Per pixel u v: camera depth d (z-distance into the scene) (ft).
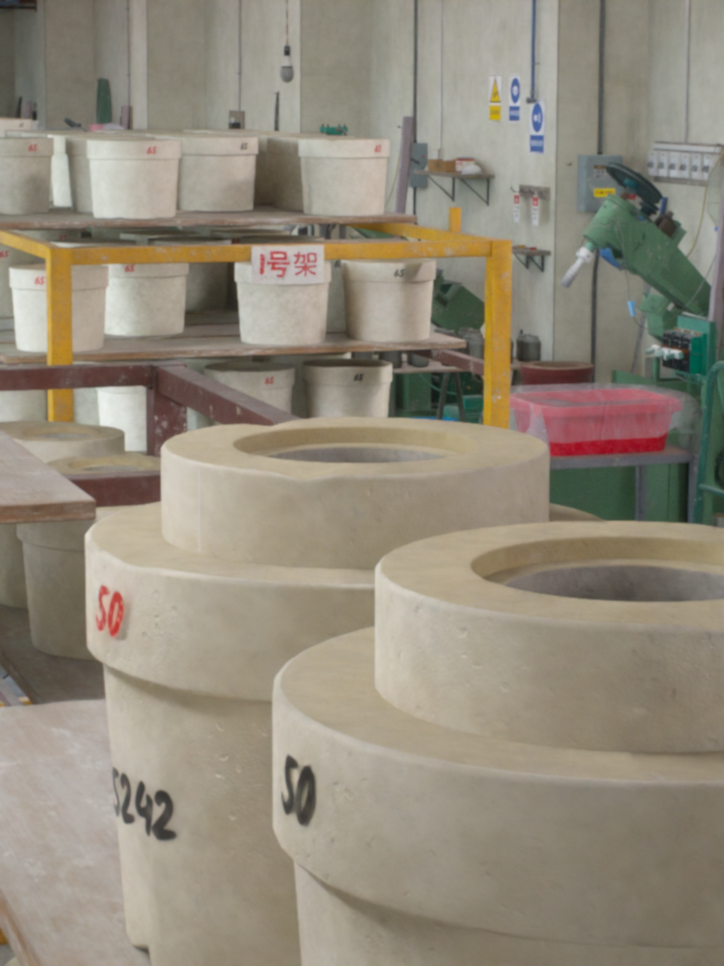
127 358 15.555
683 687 1.812
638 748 1.818
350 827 1.856
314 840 1.903
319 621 2.425
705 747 1.821
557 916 1.762
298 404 17.898
